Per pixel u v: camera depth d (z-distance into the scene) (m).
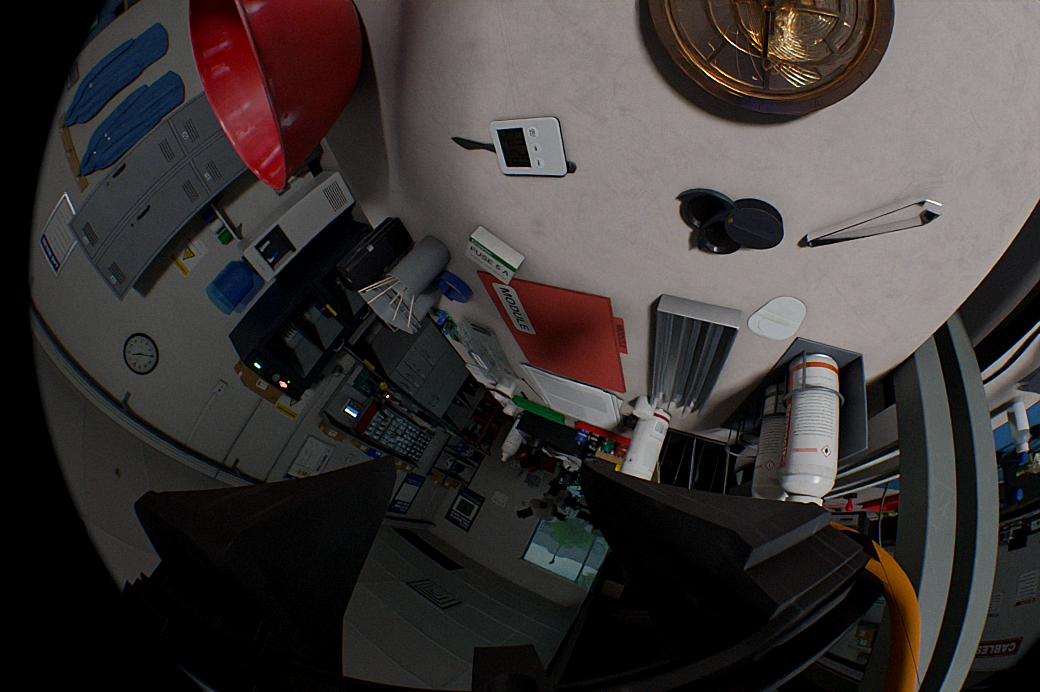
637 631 0.588
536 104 0.251
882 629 0.112
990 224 0.141
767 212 0.243
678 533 0.059
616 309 0.427
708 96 0.197
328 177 1.870
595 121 0.246
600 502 0.092
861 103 0.151
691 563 0.054
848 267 0.243
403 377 2.827
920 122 0.135
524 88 0.243
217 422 1.329
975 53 0.080
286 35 0.131
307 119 0.197
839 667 0.179
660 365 0.487
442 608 1.955
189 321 1.142
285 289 1.740
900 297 0.234
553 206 0.334
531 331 0.569
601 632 0.526
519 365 0.751
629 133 0.243
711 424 0.600
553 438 1.002
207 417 1.244
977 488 0.145
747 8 0.136
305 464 2.180
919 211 0.176
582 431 0.909
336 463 2.575
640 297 0.390
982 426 0.185
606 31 0.187
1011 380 0.204
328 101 0.215
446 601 2.141
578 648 0.405
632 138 0.245
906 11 0.093
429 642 1.307
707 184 0.250
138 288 0.717
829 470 0.241
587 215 0.326
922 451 0.201
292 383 1.682
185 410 1.055
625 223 0.315
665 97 0.210
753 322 0.342
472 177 0.346
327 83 0.199
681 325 0.395
